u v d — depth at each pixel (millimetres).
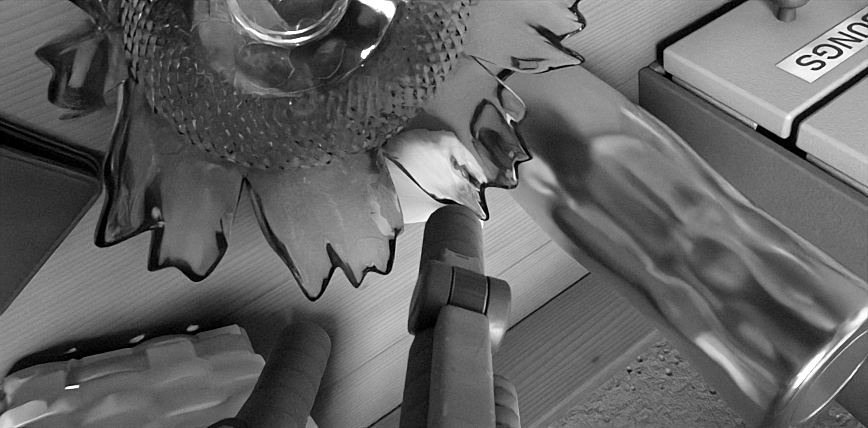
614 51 358
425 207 267
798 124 306
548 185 263
